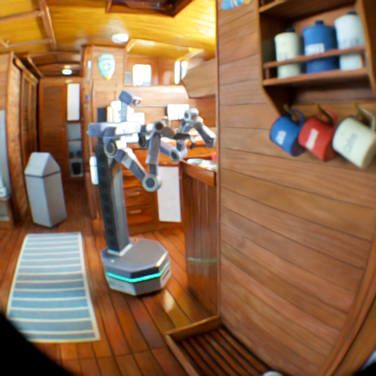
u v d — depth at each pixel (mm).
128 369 748
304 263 699
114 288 1430
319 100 653
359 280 511
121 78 2815
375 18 413
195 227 1395
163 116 3124
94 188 2699
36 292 1164
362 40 433
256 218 916
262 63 669
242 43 939
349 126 482
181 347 949
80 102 4466
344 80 514
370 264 482
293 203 752
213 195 1195
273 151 829
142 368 776
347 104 557
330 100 620
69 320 1010
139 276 1419
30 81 3287
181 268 1865
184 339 1017
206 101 3422
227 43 1027
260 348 867
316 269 654
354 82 530
